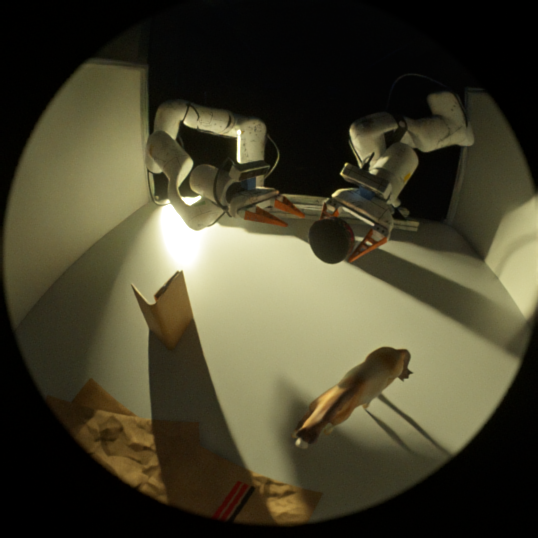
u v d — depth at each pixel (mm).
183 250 676
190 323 448
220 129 725
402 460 208
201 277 573
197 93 6039
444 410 263
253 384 345
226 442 256
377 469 205
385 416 281
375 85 10433
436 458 191
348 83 11267
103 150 660
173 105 591
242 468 220
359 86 11253
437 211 3349
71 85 385
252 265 621
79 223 612
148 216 892
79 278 537
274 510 164
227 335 429
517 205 456
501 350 331
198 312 475
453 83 3807
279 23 4734
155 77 3722
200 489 182
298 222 845
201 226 575
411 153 410
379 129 408
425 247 726
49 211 466
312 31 5245
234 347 407
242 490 190
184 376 346
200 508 155
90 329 396
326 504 168
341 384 224
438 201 3871
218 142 8739
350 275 592
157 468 197
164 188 3840
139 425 251
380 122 408
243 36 5917
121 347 375
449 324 430
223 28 4959
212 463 222
